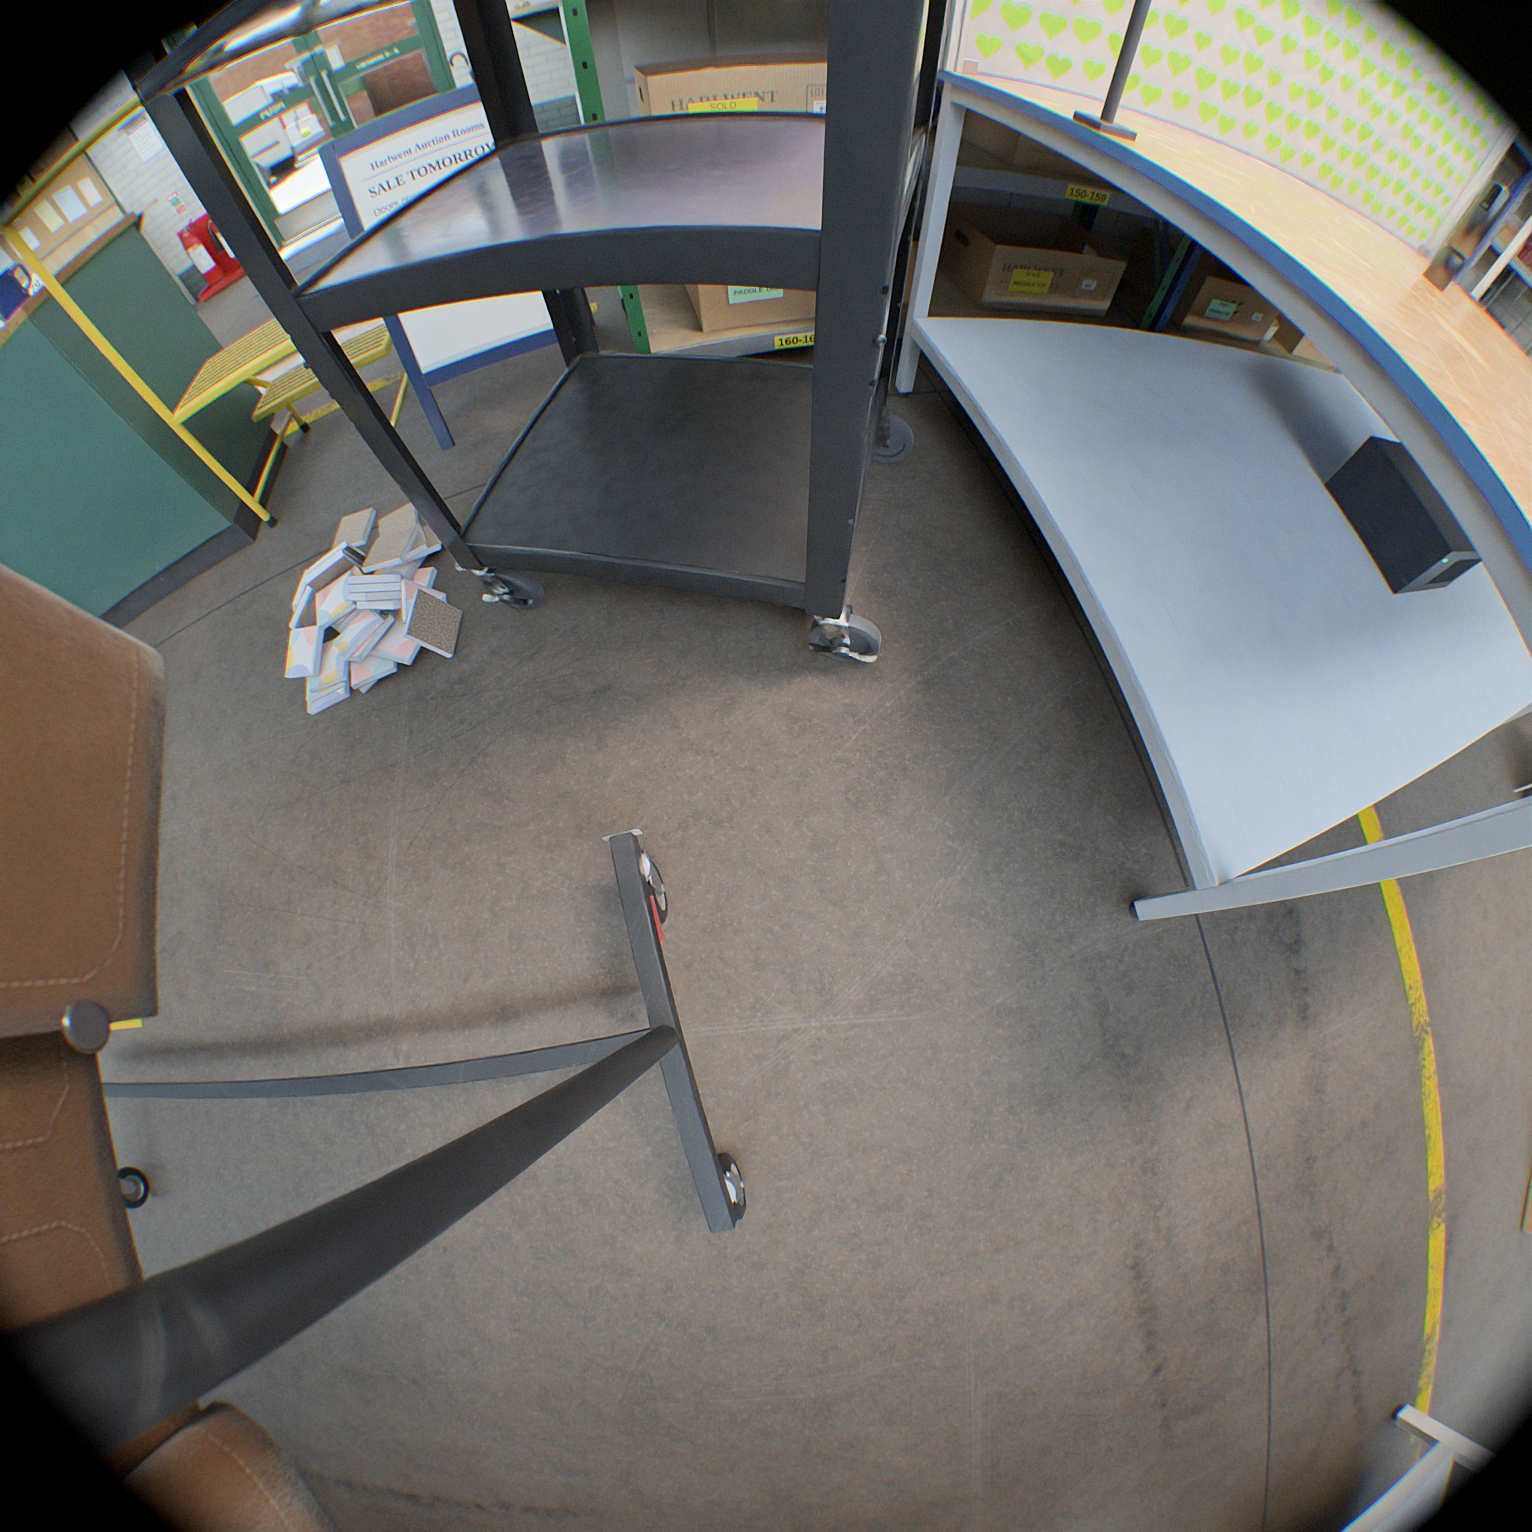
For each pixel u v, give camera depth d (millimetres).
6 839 64
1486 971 740
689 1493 499
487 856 842
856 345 384
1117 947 802
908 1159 712
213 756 893
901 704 922
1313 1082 711
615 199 350
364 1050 737
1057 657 954
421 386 975
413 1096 720
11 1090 57
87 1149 78
